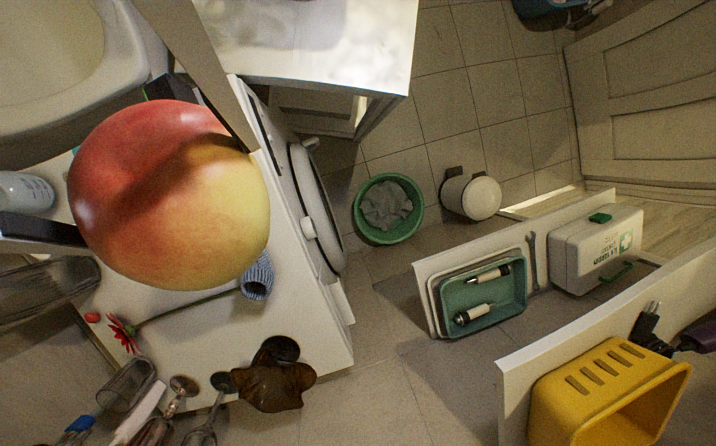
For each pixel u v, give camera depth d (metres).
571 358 0.245
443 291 0.533
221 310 0.425
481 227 1.131
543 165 1.366
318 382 0.559
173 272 0.075
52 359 0.355
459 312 0.548
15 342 0.323
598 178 1.343
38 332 0.349
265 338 0.456
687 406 0.262
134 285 0.383
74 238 0.072
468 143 1.256
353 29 0.370
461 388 0.438
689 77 0.744
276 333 0.456
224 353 0.451
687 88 0.751
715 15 0.669
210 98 0.063
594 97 1.126
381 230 1.307
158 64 0.338
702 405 0.259
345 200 1.241
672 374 0.175
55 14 0.339
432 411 0.413
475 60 1.133
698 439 0.236
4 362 0.310
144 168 0.068
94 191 0.060
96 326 0.390
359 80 0.397
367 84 0.401
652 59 0.815
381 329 0.680
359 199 1.176
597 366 0.219
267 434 0.450
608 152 1.179
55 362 0.357
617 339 0.239
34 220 0.062
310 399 0.516
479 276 0.516
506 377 0.231
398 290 0.846
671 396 0.199
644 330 0.244
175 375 0.447
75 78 0.364
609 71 0.994
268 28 0.348
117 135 0.063
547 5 0.906
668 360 0.188
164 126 0.069
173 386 0.447
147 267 0.070
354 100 0.977
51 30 0.343
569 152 1.371
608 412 0.169
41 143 0.327
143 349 0.421
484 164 1.304
